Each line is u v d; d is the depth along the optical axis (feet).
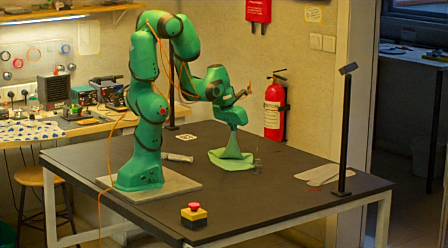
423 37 17.323
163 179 10.020
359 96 12.178
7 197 14.479
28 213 14.770
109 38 14.868
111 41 14.907
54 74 13.549
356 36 11.822
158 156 9.903
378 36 12.150
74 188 15.057
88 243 13.817
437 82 15.129
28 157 14.523
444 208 12.074
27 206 14.757
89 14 14.511
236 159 11.109
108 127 12.686
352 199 9.566
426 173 16.734
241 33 14.010
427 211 14.836
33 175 12.851
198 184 9.958
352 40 11.793
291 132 13.272
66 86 13.685
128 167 9.872
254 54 13.790
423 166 16.727
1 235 13.887
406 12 17.948
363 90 12.198
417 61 15.366
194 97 10.339
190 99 10.451
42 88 13.513
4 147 11.753
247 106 14.214
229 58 14.444
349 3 11.596
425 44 17.307
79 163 11.131
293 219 9.125
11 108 14.098
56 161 11.277
